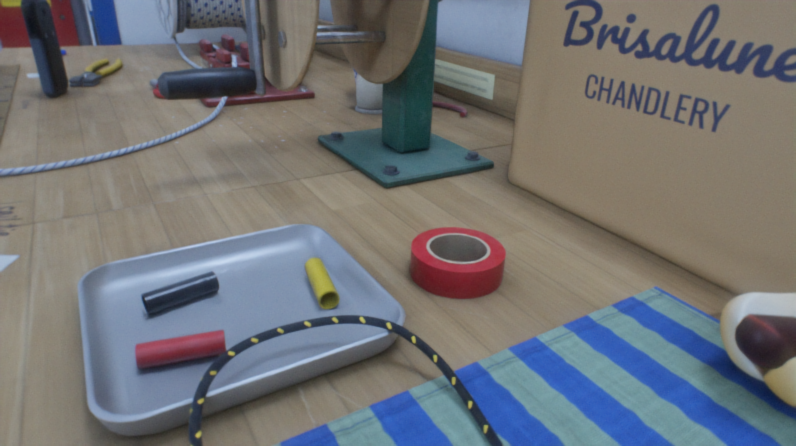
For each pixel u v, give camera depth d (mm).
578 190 439
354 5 515
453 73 822
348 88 879
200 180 486
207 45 813
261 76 453
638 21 363
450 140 631
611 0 377
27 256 352
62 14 4018
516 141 490
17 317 292
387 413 238
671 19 343
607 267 368
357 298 313
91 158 515
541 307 321
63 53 1067
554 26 426
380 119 706
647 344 290
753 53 305
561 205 457
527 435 229
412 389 252
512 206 459
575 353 281
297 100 787
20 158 520
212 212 425
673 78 349
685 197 359
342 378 259
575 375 265
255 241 357
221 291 316
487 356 278
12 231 383
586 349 284
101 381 238
